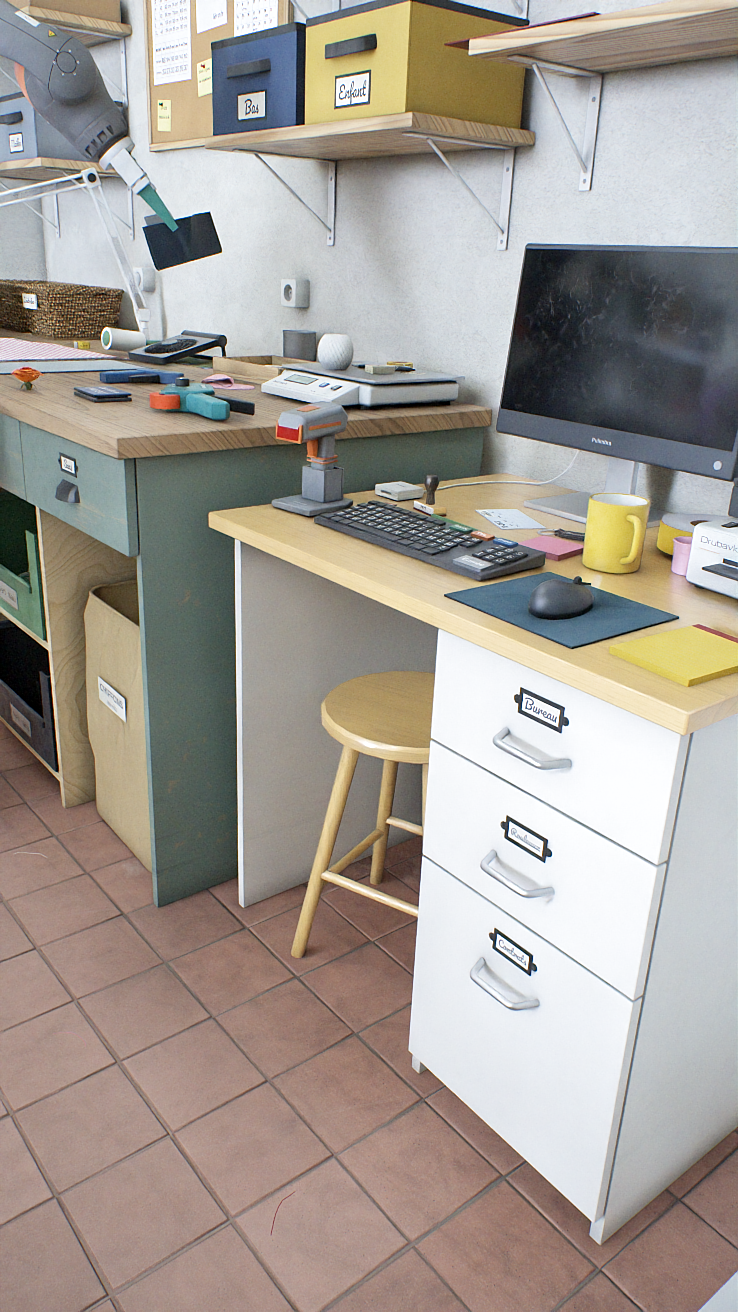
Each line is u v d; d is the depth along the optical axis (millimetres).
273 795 1808
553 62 1584
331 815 1635
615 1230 1259
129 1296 1159
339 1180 1316
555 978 1175
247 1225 1249
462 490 1793
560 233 1794
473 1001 1313
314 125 1812
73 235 3376
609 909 1083
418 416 1830
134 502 1550
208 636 1718
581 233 1759
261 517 1547
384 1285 1184
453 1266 1211
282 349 2550
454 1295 1177
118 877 1929
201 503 1624
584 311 1605
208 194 2672
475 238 1956
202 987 1650
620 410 1571
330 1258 1213
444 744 1249
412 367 2004
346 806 1940
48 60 1622
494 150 1874
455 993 1341
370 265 2217
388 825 1859
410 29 1589
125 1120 1393
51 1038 1530
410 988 1668
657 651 1048
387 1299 1168
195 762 1789
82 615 2032
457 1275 1201
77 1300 1153
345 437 1740
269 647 1692
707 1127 1348
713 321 1432
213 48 2014
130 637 1825
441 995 1368
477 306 1989
